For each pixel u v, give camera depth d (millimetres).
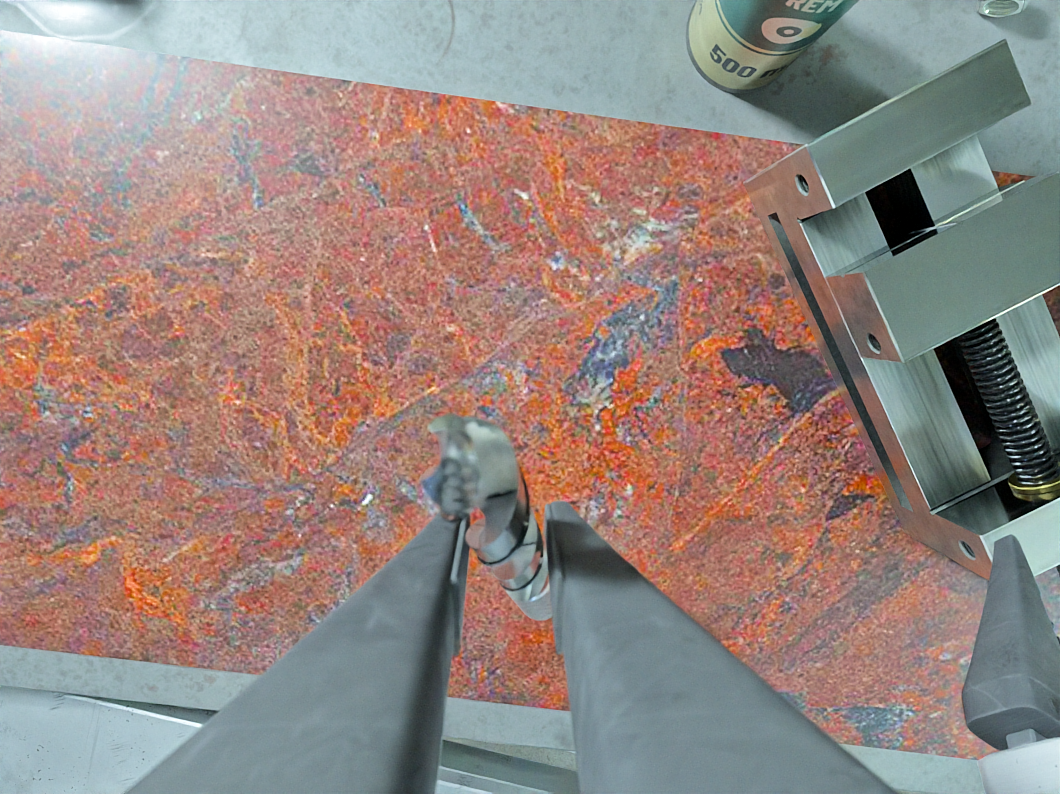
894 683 441
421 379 412
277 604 430
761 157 395
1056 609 435
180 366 409
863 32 389
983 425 418
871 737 446
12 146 391
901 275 316
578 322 408
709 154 395
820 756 63
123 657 435
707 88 393
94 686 440
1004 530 333
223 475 419
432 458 418
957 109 306
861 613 434
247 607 431
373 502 422
